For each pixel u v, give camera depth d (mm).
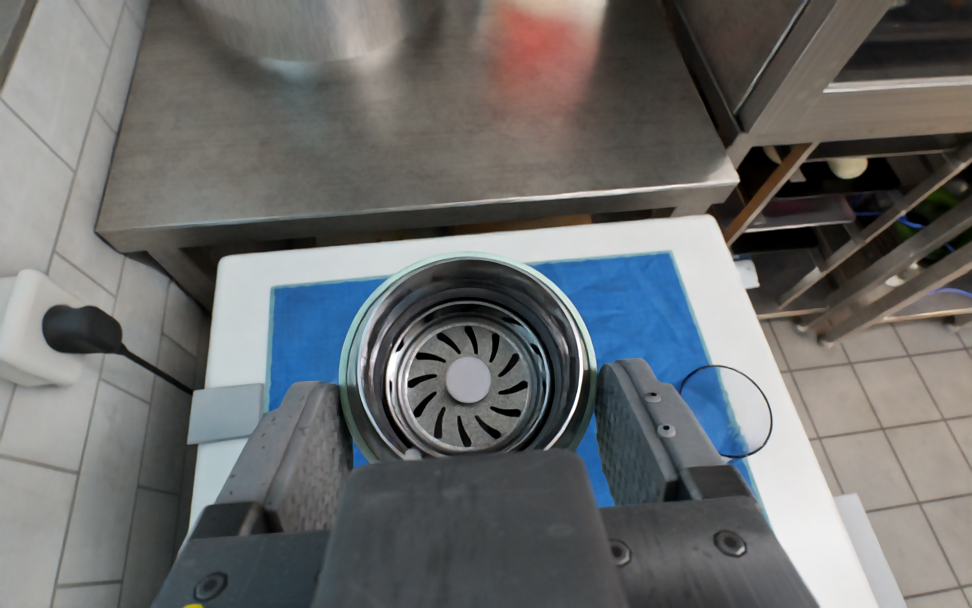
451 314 172
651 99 699
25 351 395
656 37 762
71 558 472
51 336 415
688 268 575
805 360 1489
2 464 409
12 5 481
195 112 636
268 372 488
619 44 749
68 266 508
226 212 571
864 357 1505
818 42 541
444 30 739
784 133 681
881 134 713
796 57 561
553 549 52
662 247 586
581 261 569
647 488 108
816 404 1428
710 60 716
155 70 665
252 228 583
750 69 635
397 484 61
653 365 517
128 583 549
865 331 1546
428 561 52
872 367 1492
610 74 718
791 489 470
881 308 1293
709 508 82
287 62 688
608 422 136
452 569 51
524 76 705
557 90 696
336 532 56
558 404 154
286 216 574
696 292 561
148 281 650
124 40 653
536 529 55
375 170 612
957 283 1416
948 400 1459
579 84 704
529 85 697
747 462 478
